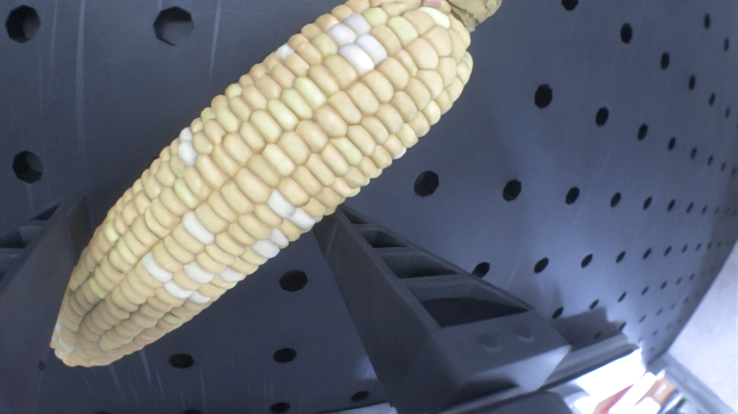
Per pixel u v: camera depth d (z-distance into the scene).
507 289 0.212
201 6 0.095
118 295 0.086
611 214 0.218
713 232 0.335
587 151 0.181
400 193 0.152
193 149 0.084
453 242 0.176
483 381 0.060
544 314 0.245
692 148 0.227
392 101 0.085
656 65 0.171
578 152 0.178
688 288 0.386
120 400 0.155
